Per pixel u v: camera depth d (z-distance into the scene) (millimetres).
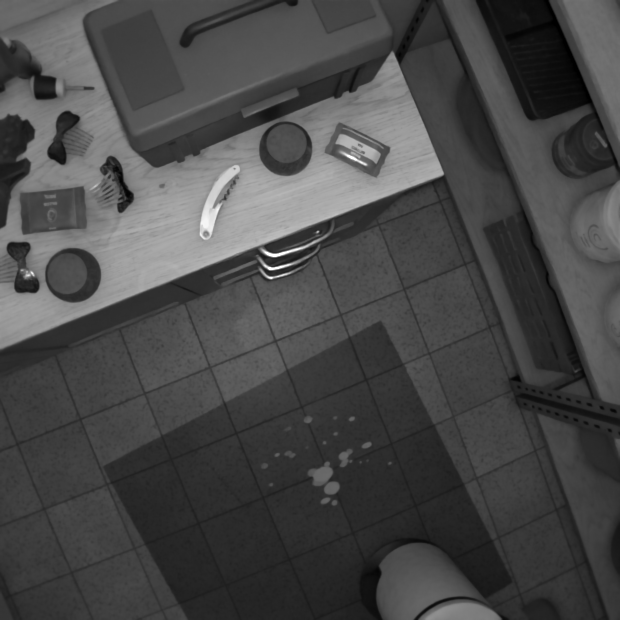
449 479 1771
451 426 1777
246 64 754
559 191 1287
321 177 918
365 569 1731
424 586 1454
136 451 1695
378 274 1773
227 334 1729
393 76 933
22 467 1664
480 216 1682
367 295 1768
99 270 877
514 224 1477
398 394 1766
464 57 1290
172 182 898
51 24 889
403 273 1780
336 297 1760
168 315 1716
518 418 1796
